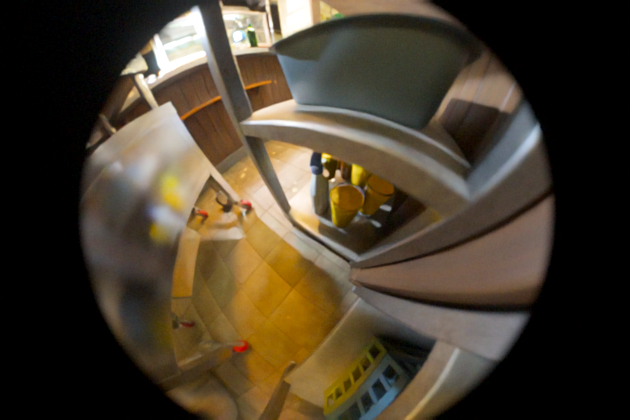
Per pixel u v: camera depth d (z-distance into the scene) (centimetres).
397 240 13.8
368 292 25.9
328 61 6.9
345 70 7.2
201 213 59.2
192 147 24.9
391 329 21.3
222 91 9.2
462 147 8.3
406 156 5.8
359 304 27.6
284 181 75.5
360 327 23.5
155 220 13.2
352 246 35.7
